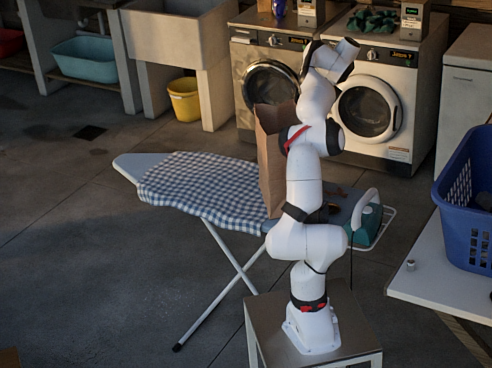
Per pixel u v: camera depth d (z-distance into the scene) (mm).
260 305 2512
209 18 4740
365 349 2302
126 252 4041
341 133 2249
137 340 3448
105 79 5535
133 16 4914
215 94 5072
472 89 3926
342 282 2583
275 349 2331
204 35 4736
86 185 4680
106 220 4324
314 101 2269
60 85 6011
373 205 2603
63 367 3334
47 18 5721
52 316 3636
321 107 2273
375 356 2311
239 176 2946
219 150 4939
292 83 4475
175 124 5314
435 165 4300
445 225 2267
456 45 3999
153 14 4815
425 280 2303
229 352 3337
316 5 4261
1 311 3697
